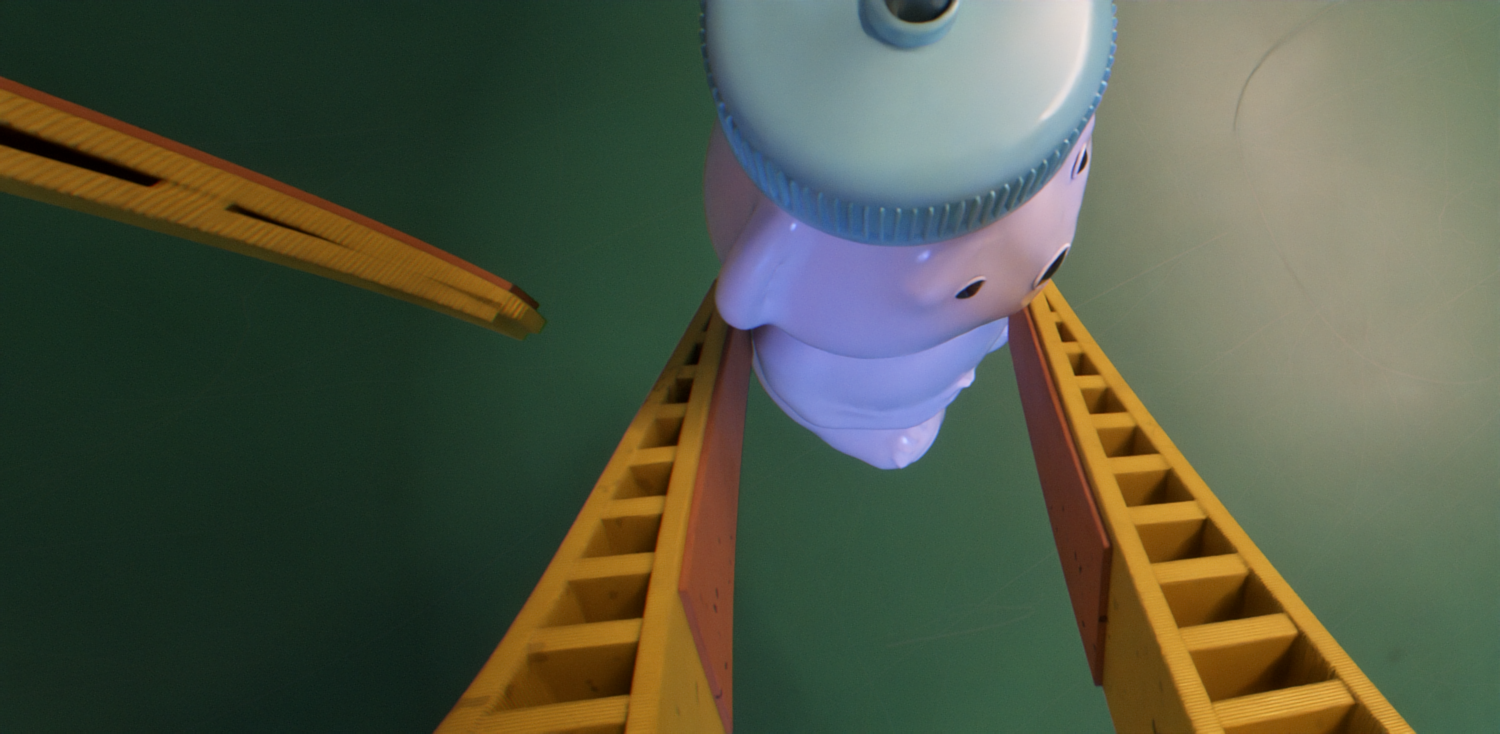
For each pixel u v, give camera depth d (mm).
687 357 106
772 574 318
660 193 302
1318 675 92
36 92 72
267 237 76
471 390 269
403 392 261
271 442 247
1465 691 452
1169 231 400
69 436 235
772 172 76
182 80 248
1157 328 395
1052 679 366
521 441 276
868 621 334
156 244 243
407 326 262
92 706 234
